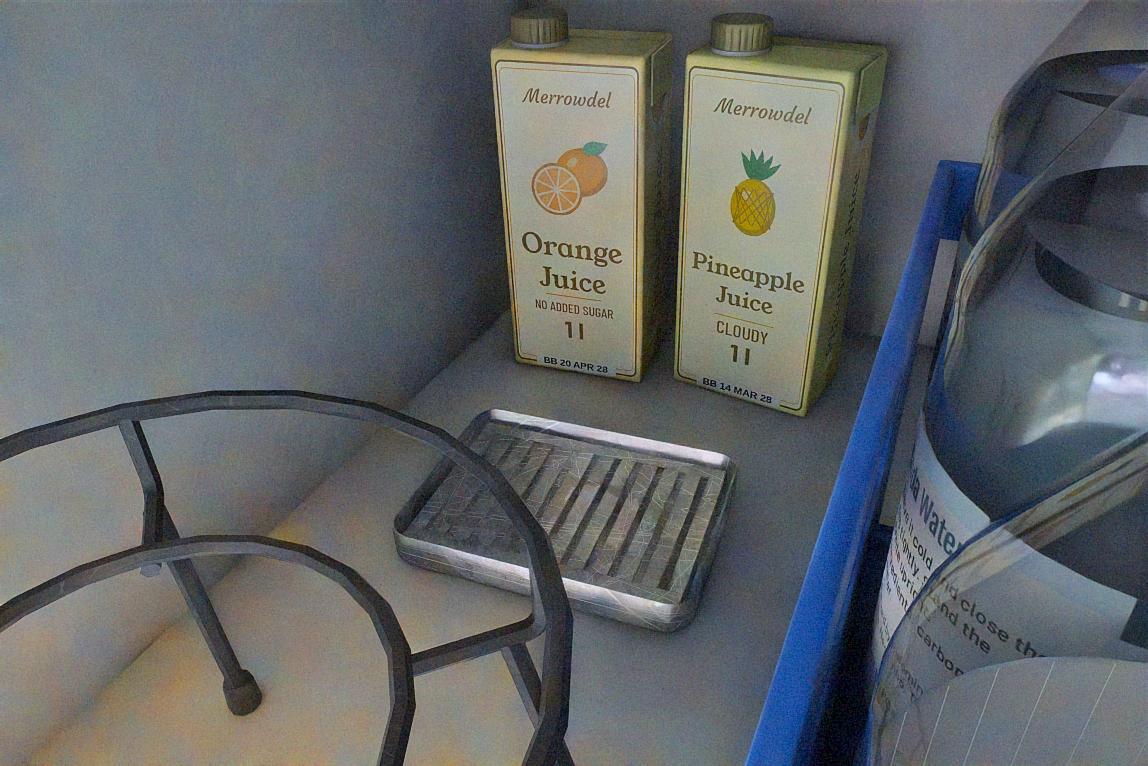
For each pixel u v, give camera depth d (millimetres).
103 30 308
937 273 553
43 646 338
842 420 513
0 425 304
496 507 453
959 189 303
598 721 349
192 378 379
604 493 442
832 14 502
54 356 317
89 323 327
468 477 474
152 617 386
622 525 422
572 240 512
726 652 376
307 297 436
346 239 455
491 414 497
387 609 226
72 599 346
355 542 440
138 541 370
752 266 482
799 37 516
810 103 422
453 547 413
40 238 303
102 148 317
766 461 483
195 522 398
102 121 315
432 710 356
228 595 412
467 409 534
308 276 434
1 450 249
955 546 164
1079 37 457
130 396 351
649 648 379
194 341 376
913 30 488
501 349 593
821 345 495
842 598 159
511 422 497
